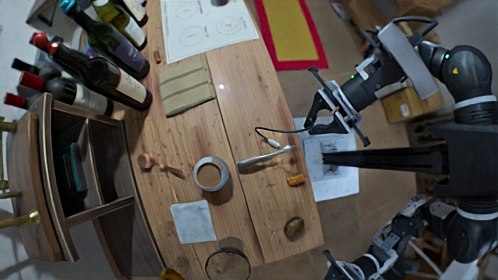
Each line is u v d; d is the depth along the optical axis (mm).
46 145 171
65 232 164
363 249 1232
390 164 373
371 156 445
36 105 170
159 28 460
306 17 1373
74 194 280
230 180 427
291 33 1355
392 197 1269
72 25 404
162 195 422
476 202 110
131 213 400
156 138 433
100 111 386
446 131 177
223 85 445
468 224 116
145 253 391
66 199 279
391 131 1314
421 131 1196
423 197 312
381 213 1258
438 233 206
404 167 314
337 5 1388
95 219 413
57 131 273
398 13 768
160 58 443
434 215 228
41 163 164
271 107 441
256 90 444
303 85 1335
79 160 280
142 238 395
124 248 391
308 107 1321
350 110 249
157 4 469
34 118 155
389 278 966
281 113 440
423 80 114
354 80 221
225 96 442
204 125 436
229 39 454
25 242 126
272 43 1344
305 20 1371
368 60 199
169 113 429
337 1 1394
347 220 1255
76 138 290
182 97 433
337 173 805
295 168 430
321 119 835
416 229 272
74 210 277
